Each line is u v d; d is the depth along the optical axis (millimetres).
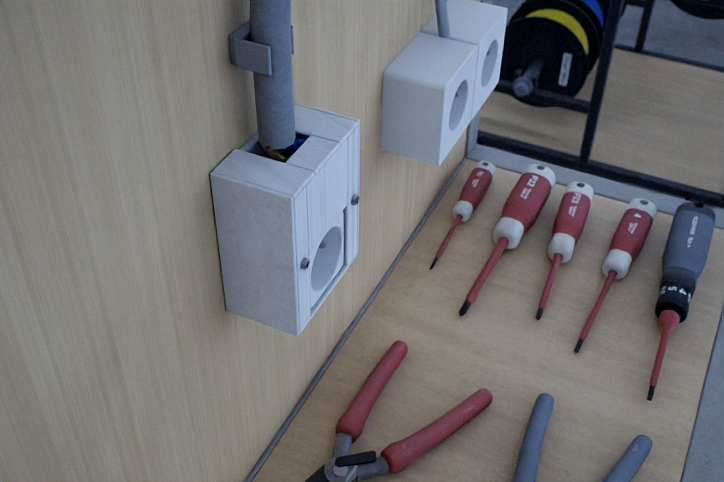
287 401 669
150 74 392
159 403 487
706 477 645
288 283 487
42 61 329
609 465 653
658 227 859
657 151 1834
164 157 421
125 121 385
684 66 2096
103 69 362
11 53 314
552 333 752
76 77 348
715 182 1756
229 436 588
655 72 2074
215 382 544
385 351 735
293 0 493
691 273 770
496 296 785
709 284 800
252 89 480
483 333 751
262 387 616
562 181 911
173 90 412
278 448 661
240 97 470
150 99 397
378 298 781
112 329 423
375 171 698
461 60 663
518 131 1883
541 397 679
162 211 433
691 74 2069
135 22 372
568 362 728
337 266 542
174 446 519
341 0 550
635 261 822
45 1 321
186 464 541
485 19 713
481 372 719
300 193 456
